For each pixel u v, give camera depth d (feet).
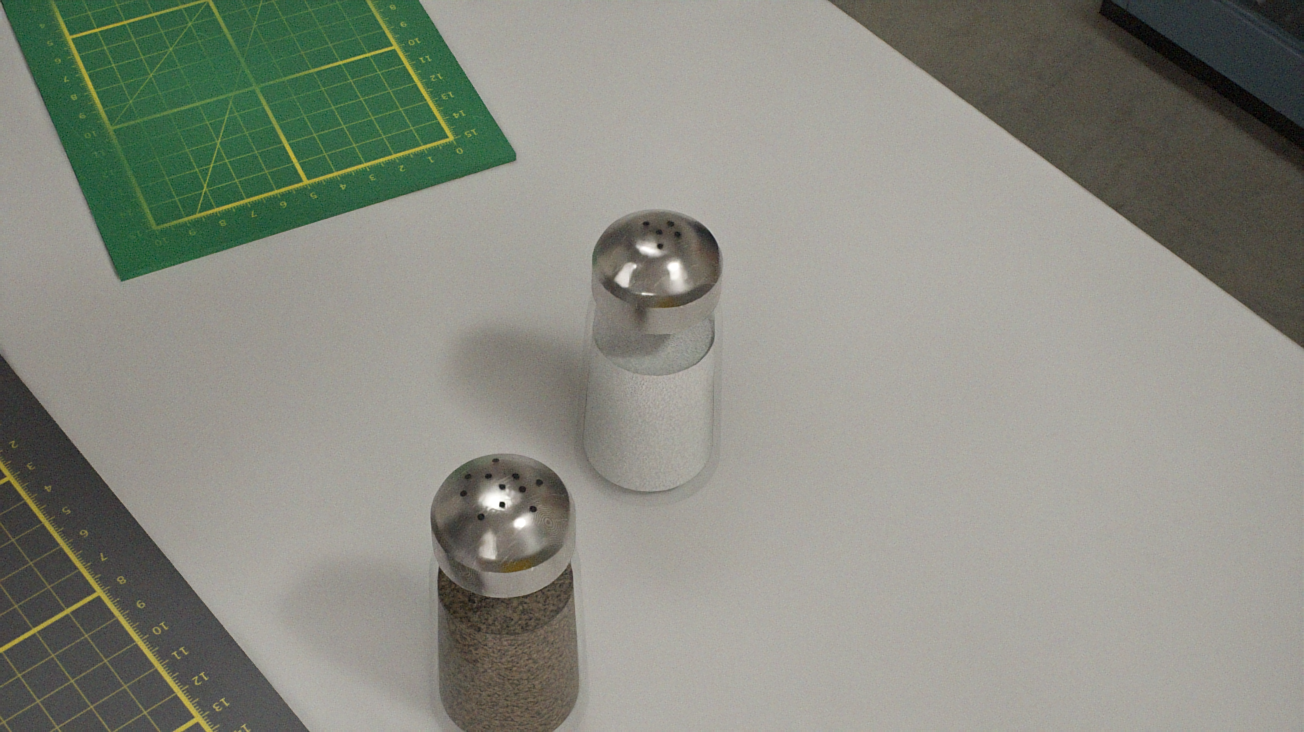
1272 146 5.667
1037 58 5.905
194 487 1.851
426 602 1.770
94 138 2.131
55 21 2.251
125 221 2.053
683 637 1.746
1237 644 1.740
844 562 1.795
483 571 1.478
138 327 1.975
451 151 2.117
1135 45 5.940
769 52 2.229
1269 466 1.862
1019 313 1.983
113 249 2.029
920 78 2.201
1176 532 1.815
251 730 1.679
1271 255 5.401
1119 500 1.838
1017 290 2.002
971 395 1.917
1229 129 5.711
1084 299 1.994
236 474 1.860
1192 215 5.496
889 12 6.038
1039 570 1.789
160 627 1.744
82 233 2.056
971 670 1.724
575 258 2.032
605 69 2.212
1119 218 2.065
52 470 1.852
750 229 2.057
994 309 1.986
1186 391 1.919
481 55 2.227
